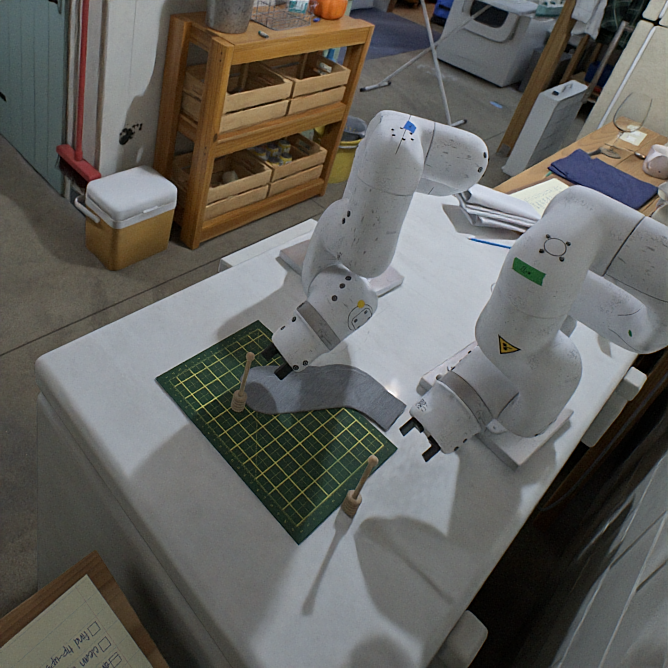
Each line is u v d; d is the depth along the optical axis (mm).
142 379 894
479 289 1230
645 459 1479
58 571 1084
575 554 1501
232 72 2610
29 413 1775
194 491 765
